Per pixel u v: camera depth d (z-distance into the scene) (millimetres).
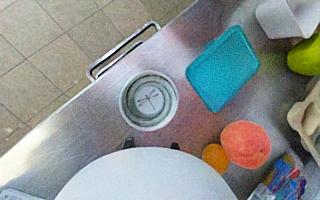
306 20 294
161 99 238
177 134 263
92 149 216
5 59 886
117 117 224
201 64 261
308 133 356
